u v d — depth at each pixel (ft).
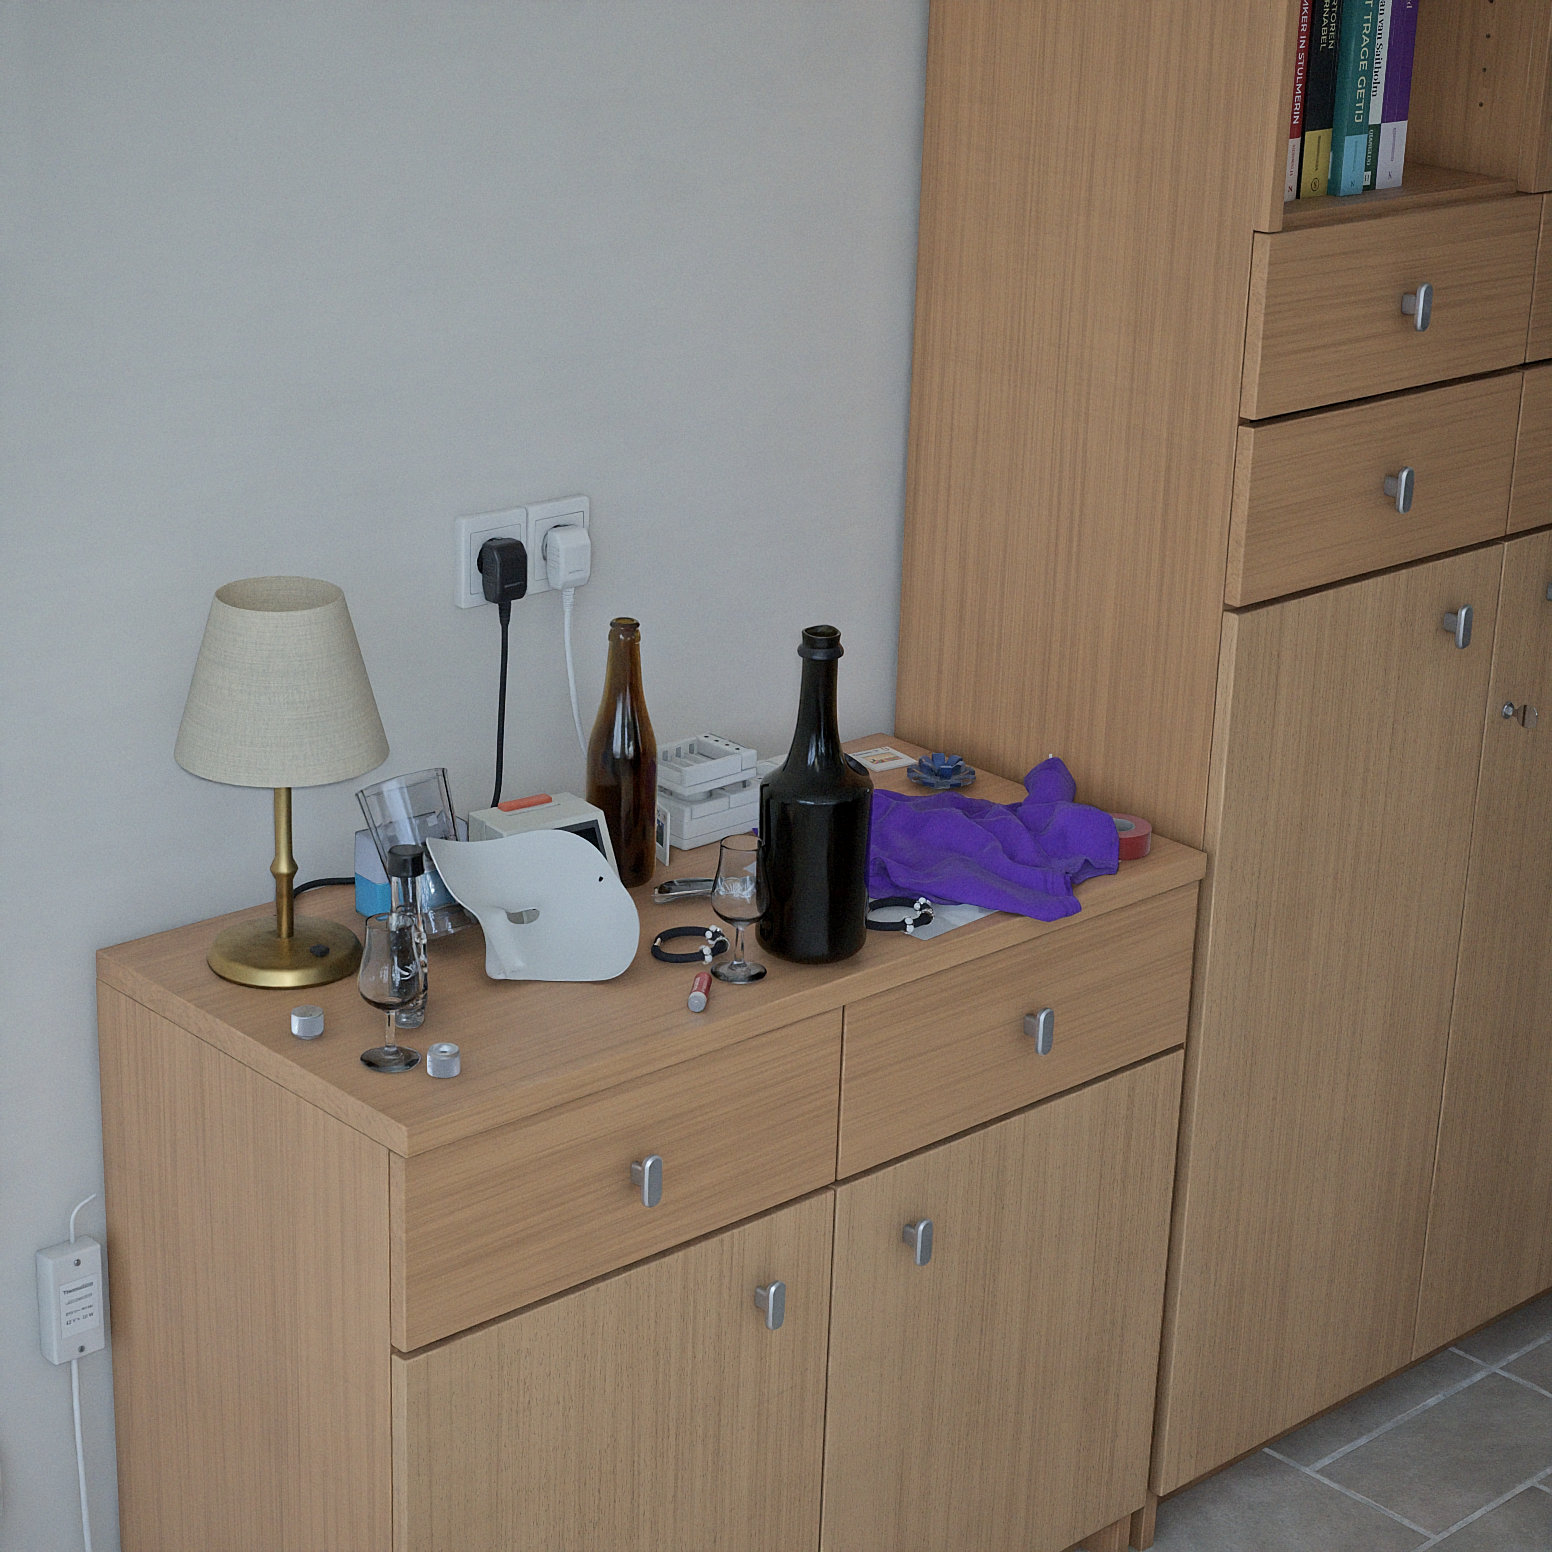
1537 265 9.967
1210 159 9.109
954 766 10.103
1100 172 9.420
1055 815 9.487
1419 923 10.517
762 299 9.698
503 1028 8.219
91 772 8.498
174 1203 8.571
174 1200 8.567
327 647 8.159
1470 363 9.857
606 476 9.461
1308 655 9.686
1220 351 9.228
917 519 10.283
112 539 8.347
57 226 7.987
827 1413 9.090
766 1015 8.425
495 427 9.124
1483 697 10.414
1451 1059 10.887
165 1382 8.819
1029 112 9.575
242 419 8.524
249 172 8.330
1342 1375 10.960
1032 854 9.367
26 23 7.776
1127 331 9.471
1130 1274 9.925
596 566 9.530
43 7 7.796
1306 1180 10.469
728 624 9.972
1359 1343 10.979
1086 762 9.955
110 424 8.248
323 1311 8.117
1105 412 9.600
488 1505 8.234
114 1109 8.709
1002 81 9.629
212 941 8.687
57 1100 8.709
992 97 9.672
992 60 9.641
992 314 9.857
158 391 8.321
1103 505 9.683
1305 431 9.375
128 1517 9.155
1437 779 10.358
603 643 9.633
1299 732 9.762
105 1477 9.180
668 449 9.601
